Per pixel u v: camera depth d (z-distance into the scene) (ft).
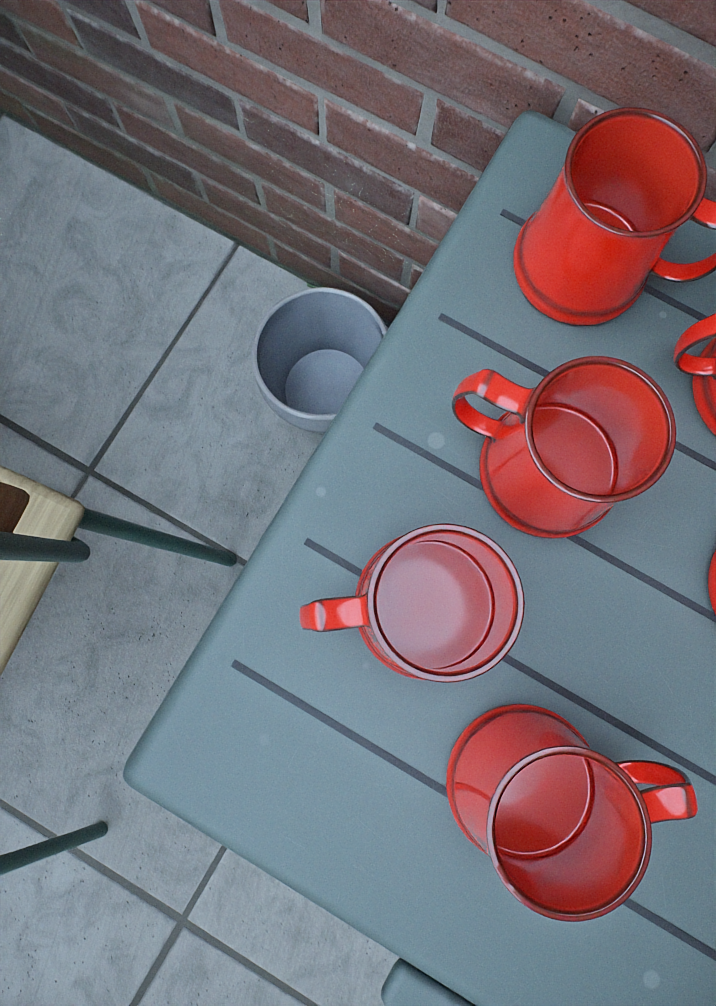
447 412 1.623
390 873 1.466
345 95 2.262
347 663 1.534
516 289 1.671
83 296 3.779
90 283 3.790
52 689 3.455
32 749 3.412
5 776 3.393
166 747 1.506
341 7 1.924
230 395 3.690
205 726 1.513
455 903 1.457
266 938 3.275
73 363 3.721
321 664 1.533
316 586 1.560
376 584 1.207
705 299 1.668
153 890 3.312
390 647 1.190
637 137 1.406
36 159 3.904
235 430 3.660
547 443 1.579
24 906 3.297
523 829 1.448
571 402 1.537
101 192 3.872
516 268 1.648
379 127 2.317
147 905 3.298
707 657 1.536
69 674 3.466
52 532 2.090
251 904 3.298
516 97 1.883
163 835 3.350
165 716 1.519
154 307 3.768
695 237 1.693
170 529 3.576
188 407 3.679
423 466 1.603
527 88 1.836
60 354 3.729
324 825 1.481
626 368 1.268
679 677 1.529
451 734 1.510
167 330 3.748
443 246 1.697
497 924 1.450
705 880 1.464
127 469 3.627
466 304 1.665
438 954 1.441
